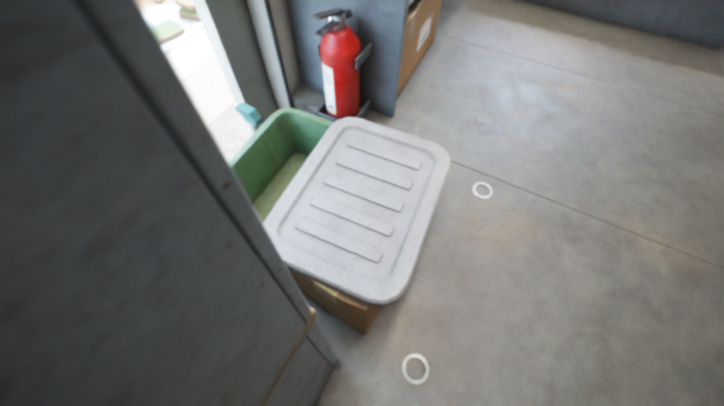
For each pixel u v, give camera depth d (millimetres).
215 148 95
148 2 2510
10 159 53
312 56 1019
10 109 50
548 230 833
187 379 134
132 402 107
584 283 756
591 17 1431
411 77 1178
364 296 512
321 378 537
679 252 804
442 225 837
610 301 734
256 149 807
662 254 801
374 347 673
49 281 67
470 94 1130
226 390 178
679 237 828
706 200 894
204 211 101
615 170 948
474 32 1354
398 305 721
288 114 858
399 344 677
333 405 615
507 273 767
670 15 1302
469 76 1187
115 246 77
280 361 257
